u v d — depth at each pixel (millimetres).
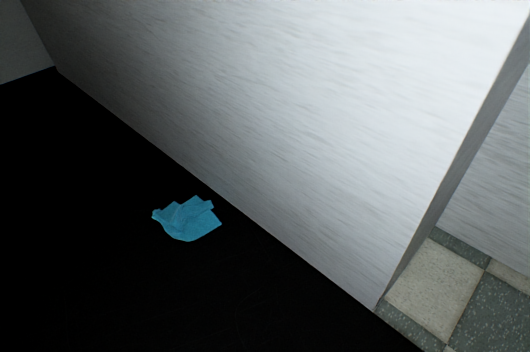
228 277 1045
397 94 512
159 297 1006
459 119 465
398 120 537
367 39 497
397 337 897
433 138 510
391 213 668
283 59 645
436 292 981
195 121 1085
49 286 1048
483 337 887
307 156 762
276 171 897
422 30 435
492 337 886
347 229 810
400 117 531
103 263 1100
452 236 1120
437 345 877
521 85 745
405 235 675
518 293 969
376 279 840
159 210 1255
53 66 2203
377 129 577
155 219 1213
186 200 1288
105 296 1016
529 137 792
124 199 1305
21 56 2051
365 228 756
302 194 867
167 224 1194
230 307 975
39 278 1069
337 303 971
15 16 1936
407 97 503
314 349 883
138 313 973
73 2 1270
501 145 848
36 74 2128
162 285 1034
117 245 1149
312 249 998
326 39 549
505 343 874
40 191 1356
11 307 1003
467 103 445
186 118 1123
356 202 728
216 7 700
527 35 445
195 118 1073
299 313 954
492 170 900
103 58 1381
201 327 937
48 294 1028
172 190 1330
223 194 1268
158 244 1146
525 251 963
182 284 1034
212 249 1122
